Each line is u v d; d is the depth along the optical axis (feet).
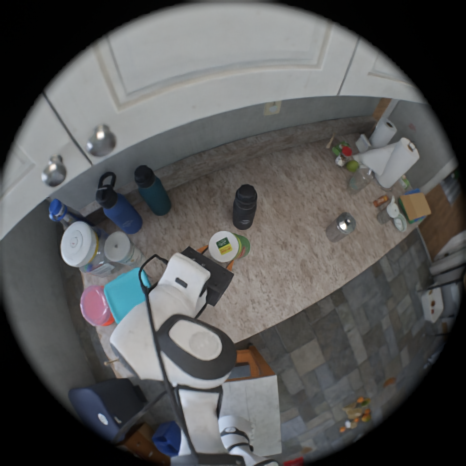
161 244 2.599
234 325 2.318
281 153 3.044
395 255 5.647
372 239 2.643
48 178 0.519
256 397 2.174
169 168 2.558
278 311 2.367
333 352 4.810
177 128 2.107
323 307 5.217
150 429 3.882
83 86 0.398
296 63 0.659
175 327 0.877
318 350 4.851
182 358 0.775
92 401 2.613
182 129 2.154
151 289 1.202
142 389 4.430
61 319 4.406
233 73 0.632
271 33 0.473
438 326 4.704
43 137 0.449
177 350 0.789
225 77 0.632
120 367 2.093
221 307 2.381
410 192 2.700
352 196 2.847
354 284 5.392
